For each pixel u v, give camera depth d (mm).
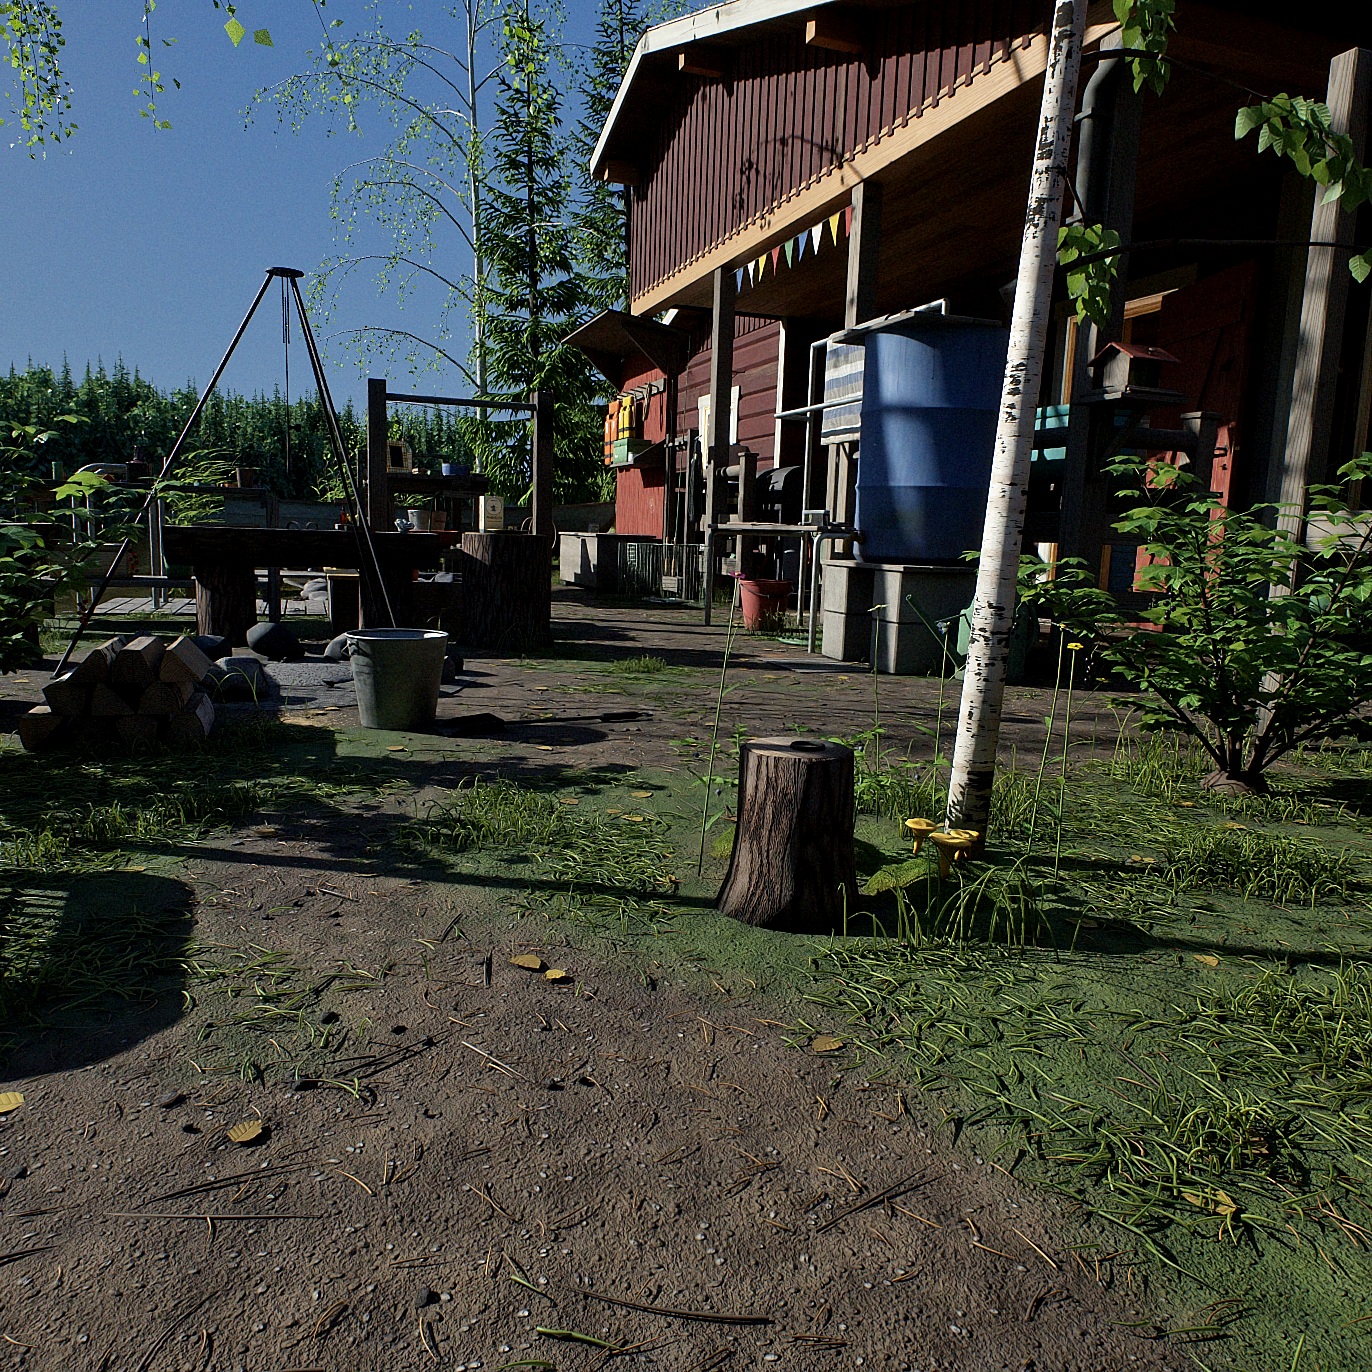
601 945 1315
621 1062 1032
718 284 7503
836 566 4391
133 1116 908
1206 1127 921
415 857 1624
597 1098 966
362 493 8391
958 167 5750
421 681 2606
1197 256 6249
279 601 5310
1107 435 4017
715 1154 883
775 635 5316
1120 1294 736
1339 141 1810
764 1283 734
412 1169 846
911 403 3953
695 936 1351
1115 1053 1079
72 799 1881
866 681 3784
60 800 1856
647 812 1933
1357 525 2550
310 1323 681
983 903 1489
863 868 1629
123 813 1739
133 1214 776
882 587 4039
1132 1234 803
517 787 1979
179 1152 861
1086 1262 767
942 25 4827
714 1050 1059
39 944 1248
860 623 4358
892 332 3977
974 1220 807
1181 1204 831
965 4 4672
